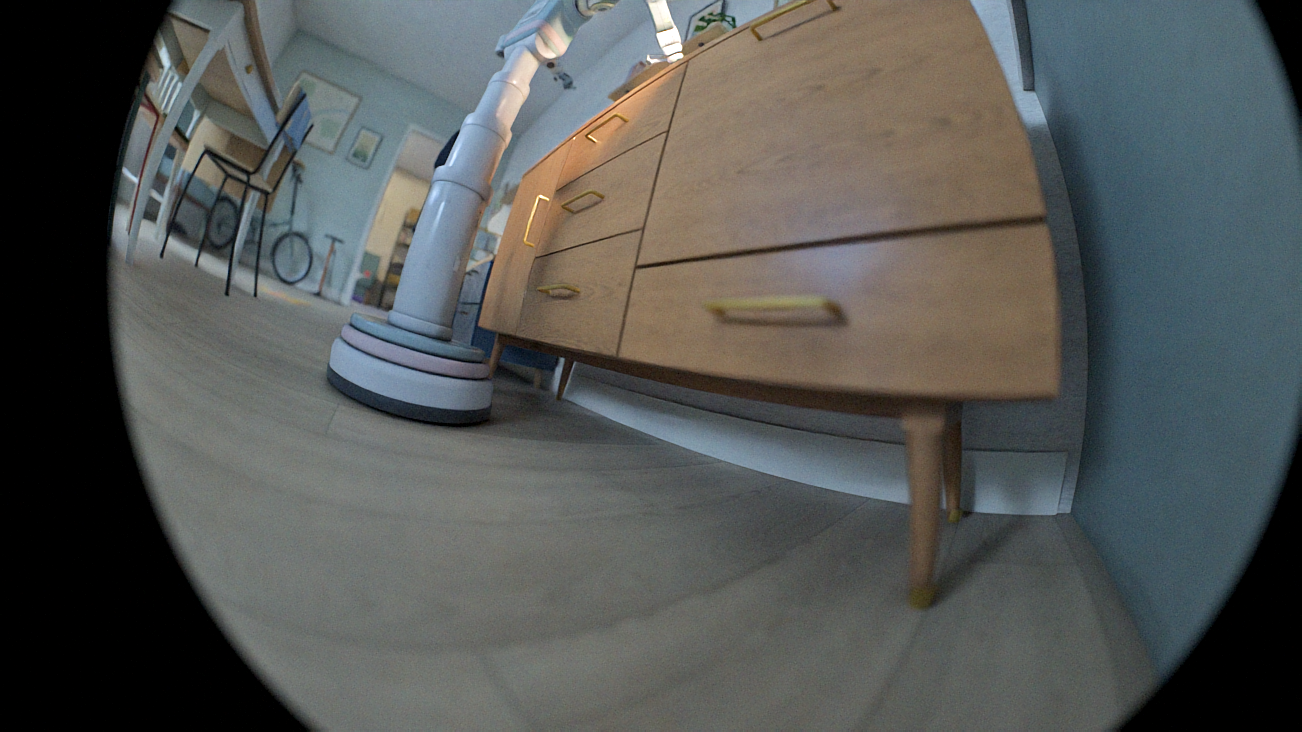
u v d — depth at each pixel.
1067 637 0.086
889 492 0.569
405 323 0.575
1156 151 0.146
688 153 0.567
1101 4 0.148
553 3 0.814
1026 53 0.492
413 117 3.054
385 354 0.472
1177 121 0.100
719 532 0.397
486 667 0.096
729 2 1.598
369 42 2.224
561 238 0.808
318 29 1.761
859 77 0.387
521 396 1.147
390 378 0.459
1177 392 0.120
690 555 0.322
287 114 0.634
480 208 0.734
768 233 0.412
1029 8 0.378
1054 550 0.238
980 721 0.053
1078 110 0.331
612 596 0.218
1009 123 0.254
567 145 1.022
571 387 1.382
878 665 0.140
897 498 0.554
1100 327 0.350
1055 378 0.186
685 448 0.910
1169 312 0.150
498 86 0.758
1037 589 0.174
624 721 0.088
